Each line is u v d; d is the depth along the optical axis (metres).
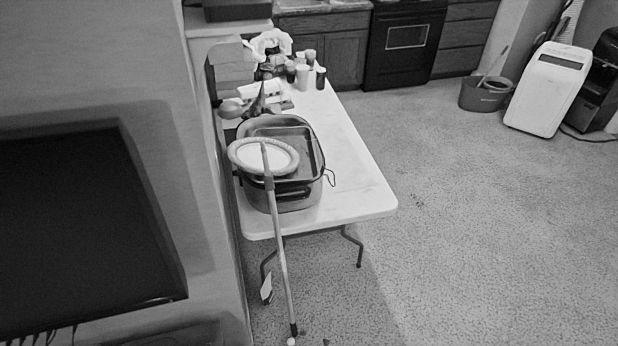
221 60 2.285
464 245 2.528
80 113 0.888
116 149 0.754
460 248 2.509
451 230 2.624
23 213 0.795
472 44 3.988
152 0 0.773
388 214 1.762
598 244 2.561
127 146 0.756
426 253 2.472
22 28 0.746
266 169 1.432
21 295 0.955
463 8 3.677
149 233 0.933
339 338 2.038
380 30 3.525
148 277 1.043
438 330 2.084
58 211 0.816
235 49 2.264
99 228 0.878
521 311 2.181
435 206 2.794
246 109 2.143
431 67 3.982
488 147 3.352
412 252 2.475
